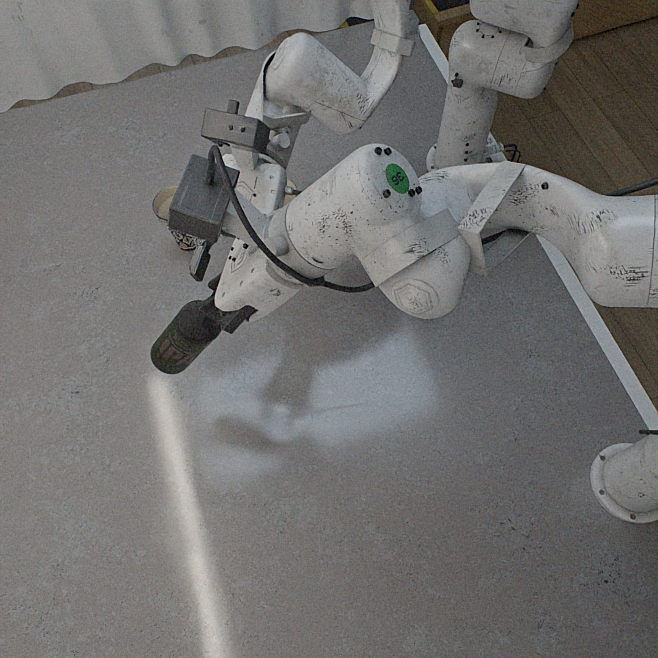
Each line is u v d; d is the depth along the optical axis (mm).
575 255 461
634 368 1910
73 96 1344
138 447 981
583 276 449
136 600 879
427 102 1300
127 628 863
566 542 895
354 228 466
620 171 2261
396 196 454
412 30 1386
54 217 1195
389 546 901
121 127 1297
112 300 1106
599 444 958
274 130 751
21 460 978
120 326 1082
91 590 887
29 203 1213
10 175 1248
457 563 887
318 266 525
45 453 982
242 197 536
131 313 1093
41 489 956
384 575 883
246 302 580
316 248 502
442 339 1049
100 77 1341
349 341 1053
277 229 526
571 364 1020
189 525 924
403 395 1006
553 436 967
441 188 510
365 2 1388
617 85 2457
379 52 749
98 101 1334
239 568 894
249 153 710
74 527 928
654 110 2390
